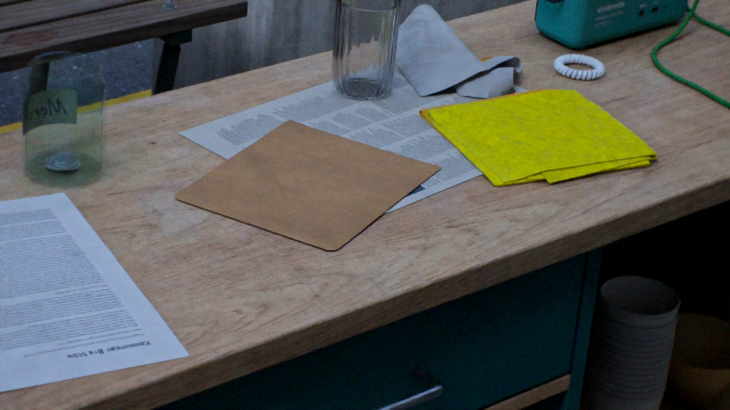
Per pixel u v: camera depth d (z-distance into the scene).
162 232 1.787
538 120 2.029
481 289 1.798
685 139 2.050
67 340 1.611
